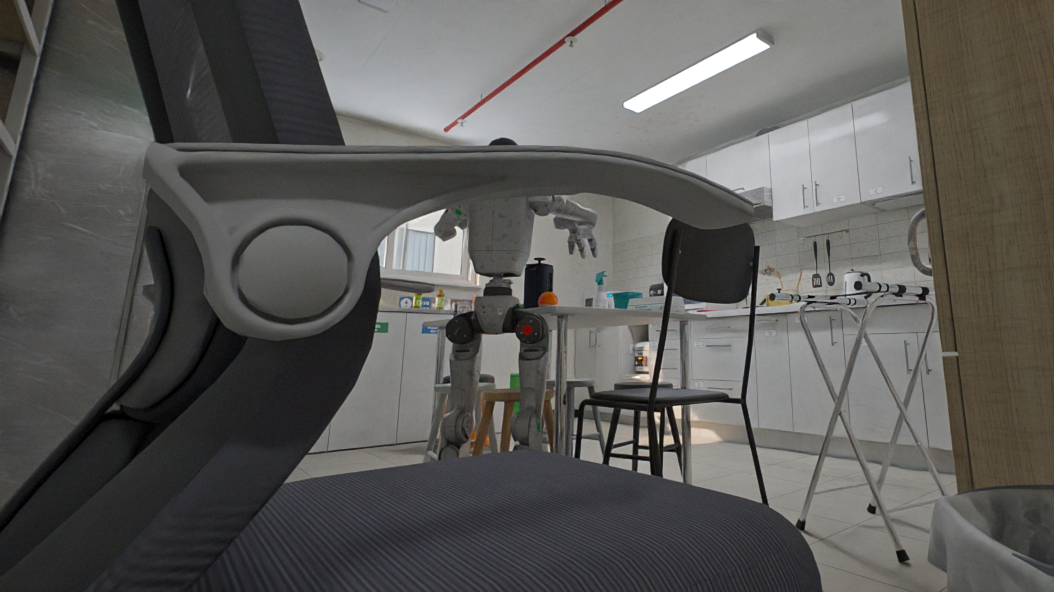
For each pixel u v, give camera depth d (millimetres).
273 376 223
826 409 3064
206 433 216
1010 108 611
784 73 3524
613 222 5721
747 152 4060
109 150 1679
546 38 3115
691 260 1705
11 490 1447
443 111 4040
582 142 4651
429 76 3531
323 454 3258
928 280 3302
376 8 2760
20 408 1479
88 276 1606
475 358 1794
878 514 1979
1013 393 574
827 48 3238
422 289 706
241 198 195
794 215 3682
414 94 3774
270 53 240
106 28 1718
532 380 1744
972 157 634
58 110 1618
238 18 237
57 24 1645
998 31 631
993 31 635
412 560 326
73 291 1580
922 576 1431
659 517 409
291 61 245
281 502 458
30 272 1530
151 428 305
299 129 241
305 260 197
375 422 3506
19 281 1514
